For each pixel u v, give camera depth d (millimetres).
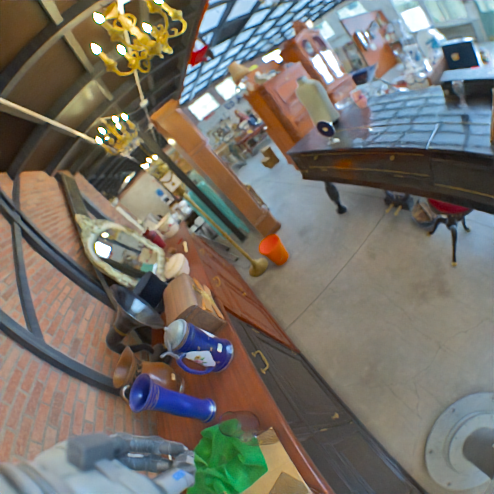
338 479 260
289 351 1204
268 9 2922
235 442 356
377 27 3701
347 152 1161
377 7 3591
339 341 1257
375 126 1053
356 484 253
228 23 2802
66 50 555
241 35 4068
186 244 1717
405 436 549
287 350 1189
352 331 1243
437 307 906
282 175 3895
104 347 803
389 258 1396
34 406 294
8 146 691
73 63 693
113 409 553
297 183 3265
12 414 204
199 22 1143
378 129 1007
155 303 937
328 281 1680
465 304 764
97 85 1120
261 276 2321
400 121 900
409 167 831
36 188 1119
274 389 574
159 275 1515
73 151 1680
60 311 717
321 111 1472
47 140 1092
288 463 279
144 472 380
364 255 1588
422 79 1022
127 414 583
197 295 785
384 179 1062
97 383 571
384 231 1583
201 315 702
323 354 1267
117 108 1695
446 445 332
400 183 968
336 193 1886
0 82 314
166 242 2259
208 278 1099
